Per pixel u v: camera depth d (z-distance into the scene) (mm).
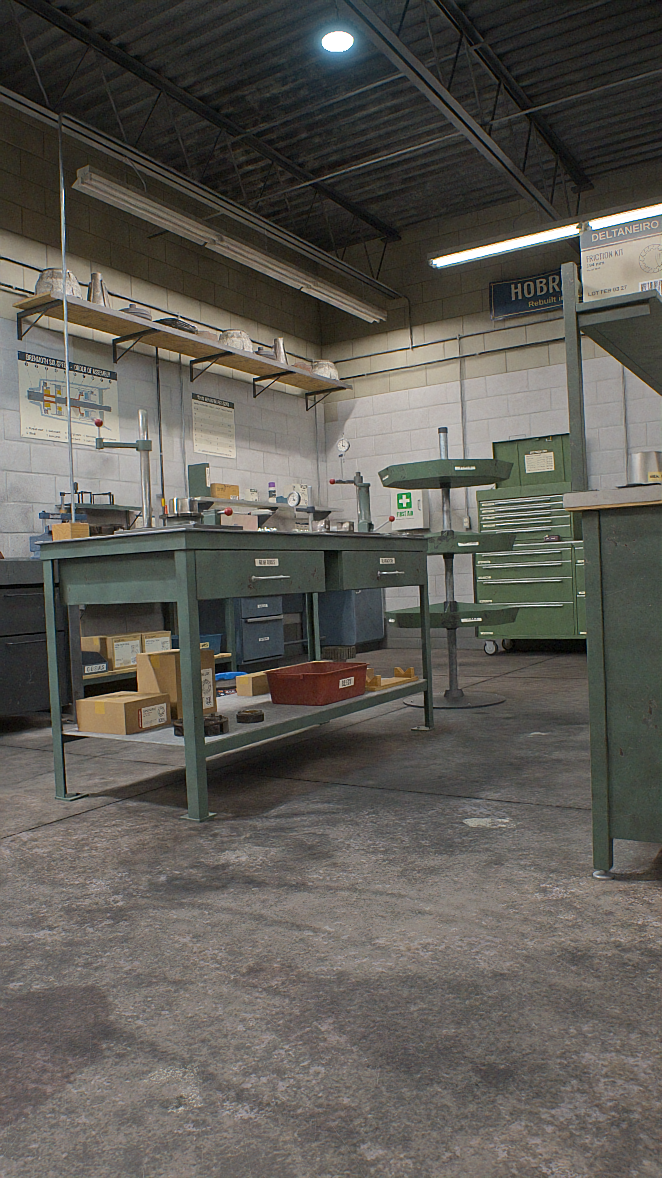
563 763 3154
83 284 6093
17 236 5600
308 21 4967
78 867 2204
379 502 8502
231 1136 1086
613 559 1915
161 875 2122
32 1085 1213
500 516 7231
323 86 5655
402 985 1490
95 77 5460
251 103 5826
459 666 6602
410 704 4705
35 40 4965
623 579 1905
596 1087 1153
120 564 2774
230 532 2746
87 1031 1367
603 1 4717
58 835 2501
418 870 2082
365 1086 1188
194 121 6052
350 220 7997
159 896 1976
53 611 2907
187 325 6404
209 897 1959
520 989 1452
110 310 5676
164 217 5591
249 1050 1297
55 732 2930
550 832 2331
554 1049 1257
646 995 1402
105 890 2027
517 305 7570
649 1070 1185
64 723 4605
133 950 1681
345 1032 1339
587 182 7246
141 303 6557
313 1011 1411
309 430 8567
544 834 2316
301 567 3086
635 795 1909
